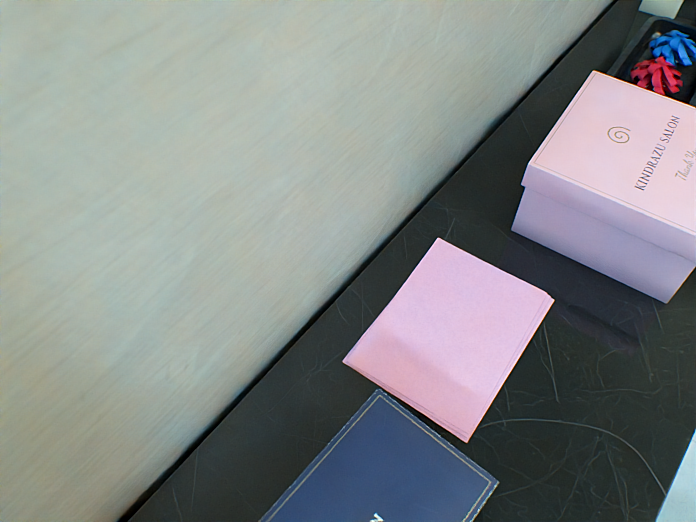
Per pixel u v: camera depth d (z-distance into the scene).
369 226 0.592
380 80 0.462
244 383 0.538
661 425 0.509
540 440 0.498
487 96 0.685
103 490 0.432
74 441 0.374
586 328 0.563
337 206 0.511
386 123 0.508
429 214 0.643
